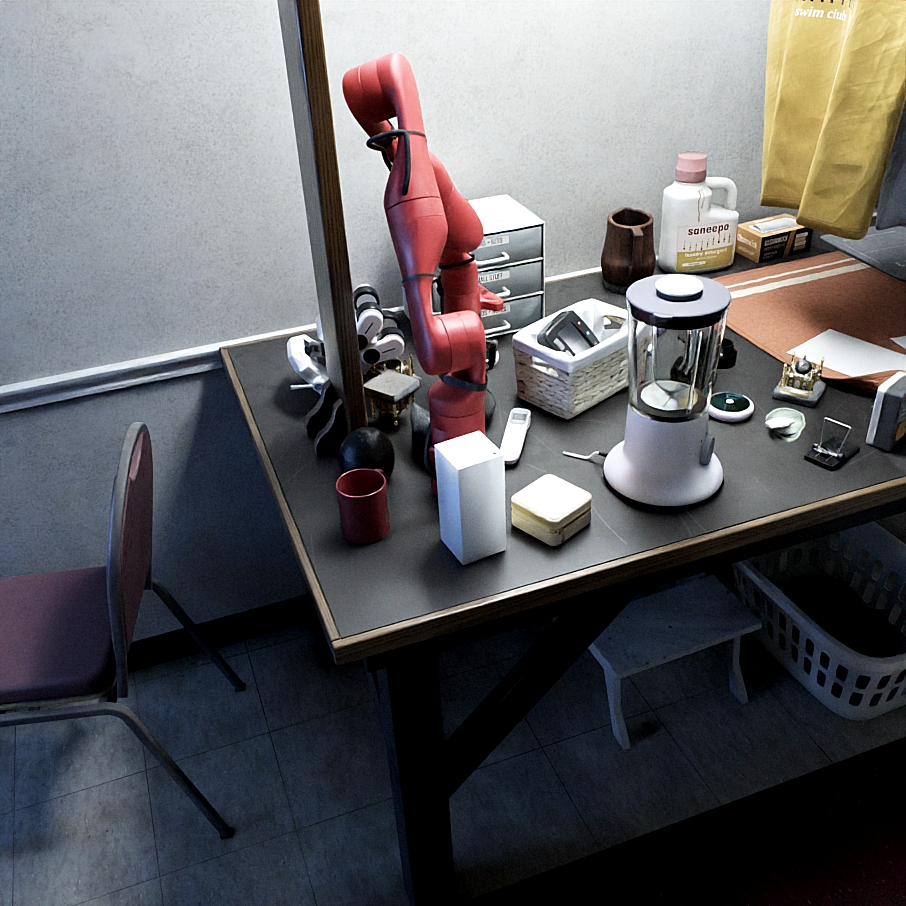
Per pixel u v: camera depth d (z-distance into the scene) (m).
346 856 2.117
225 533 2.501
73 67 1.837
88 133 1.905
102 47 1.837
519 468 1.732
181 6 1.848
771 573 2.727
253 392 2.019
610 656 2.238
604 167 2.338
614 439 1.795
